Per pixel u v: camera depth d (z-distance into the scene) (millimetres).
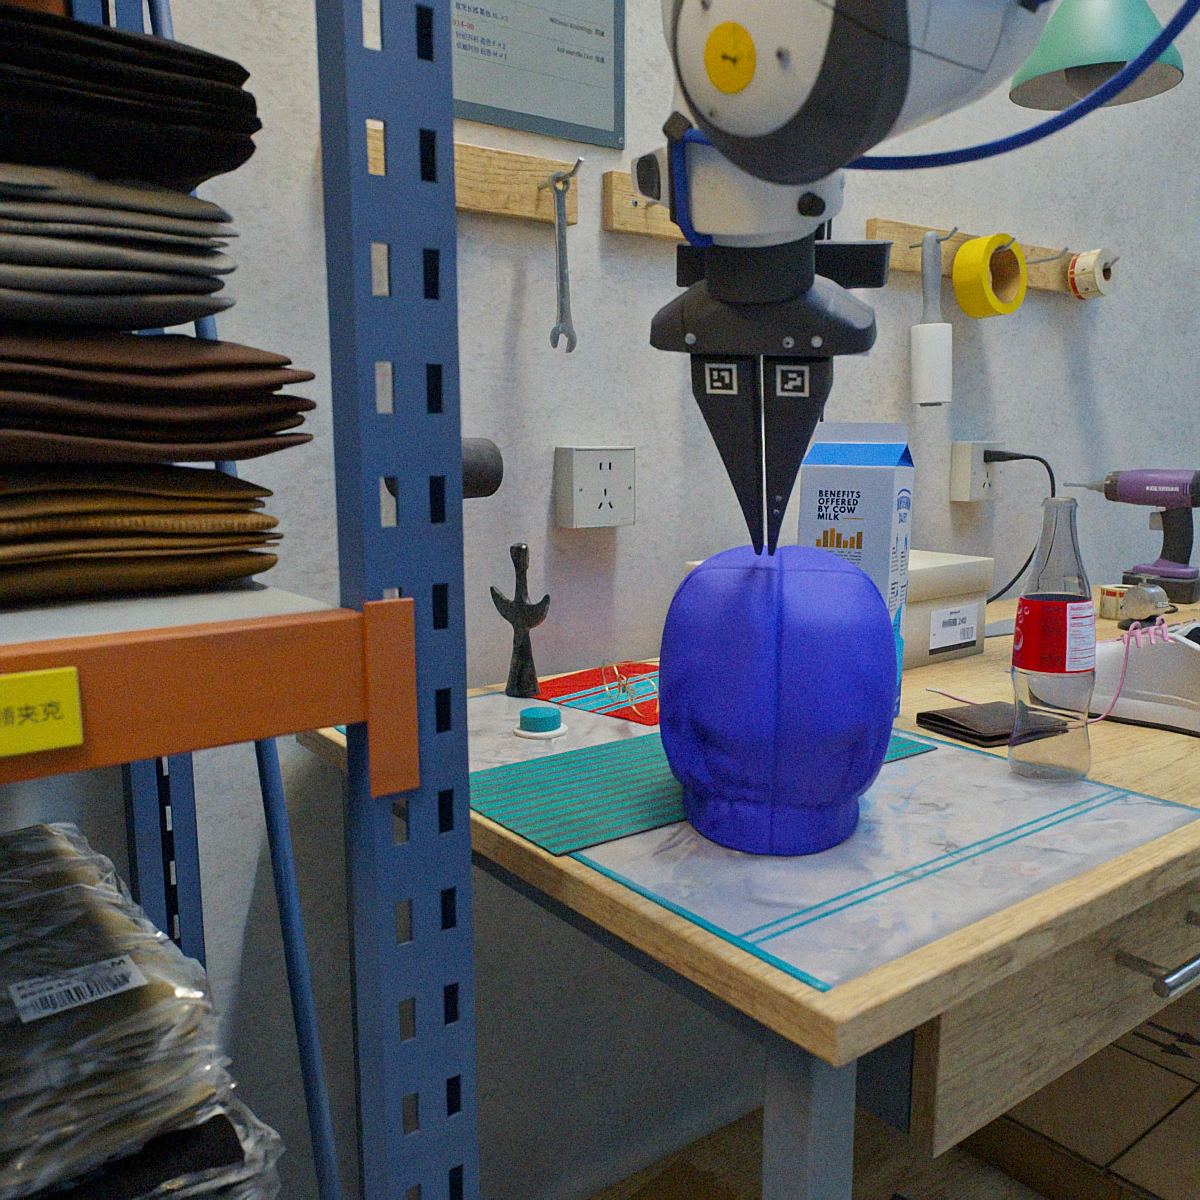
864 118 391
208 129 497
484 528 1113
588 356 1164
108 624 454
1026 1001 658
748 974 527
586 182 1135
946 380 1406
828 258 626
